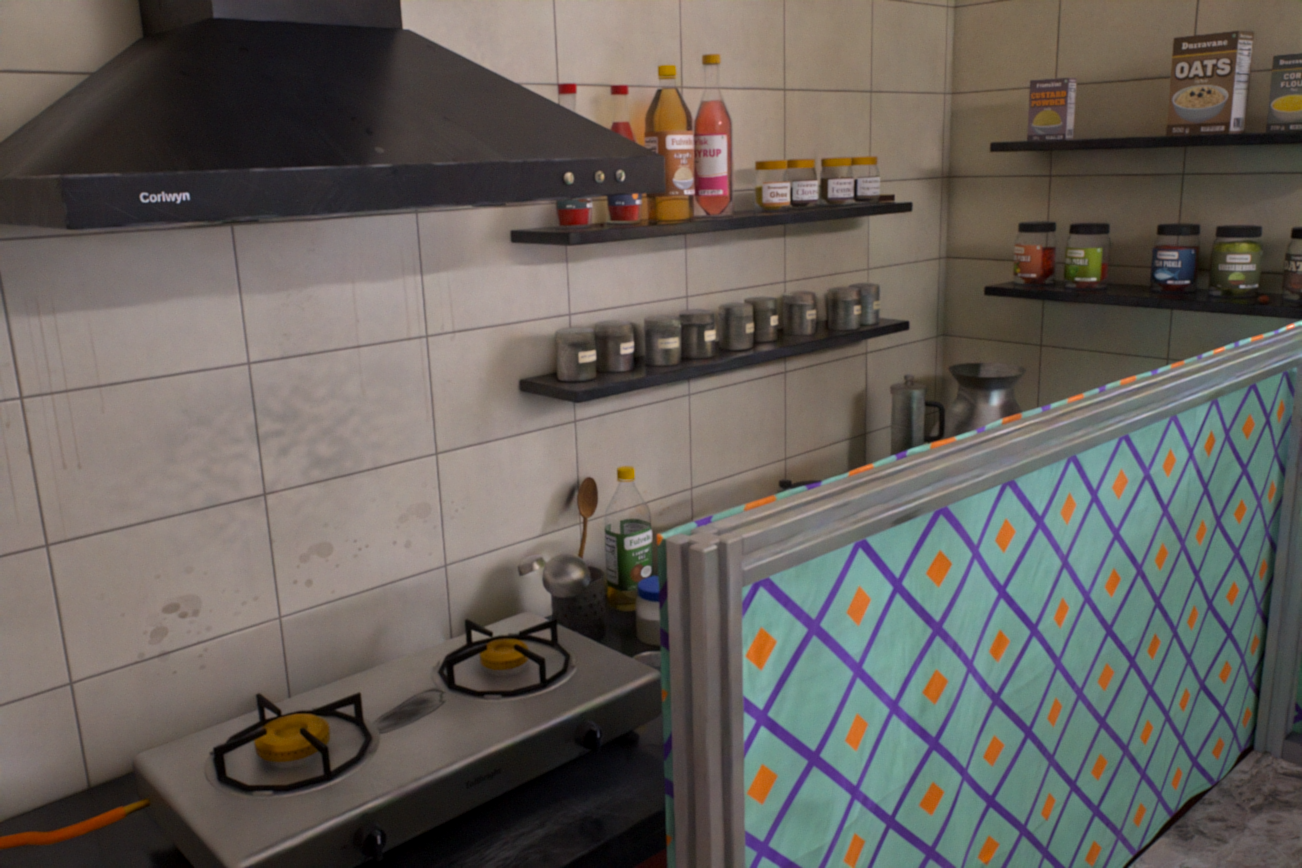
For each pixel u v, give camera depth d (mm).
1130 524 1336
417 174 1219
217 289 1546
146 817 1457
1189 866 1485
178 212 1051
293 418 1654
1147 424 1209
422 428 1811
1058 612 1247
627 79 1990
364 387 1727
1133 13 2339
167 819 1326
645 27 1999
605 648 1661
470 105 1353
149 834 1420
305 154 1148
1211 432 1459
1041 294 2409
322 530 1716
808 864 991
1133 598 1373
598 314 2030
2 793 1457
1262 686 1732
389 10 1405
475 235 1822
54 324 1411
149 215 1034
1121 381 1262
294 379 1645
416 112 1292
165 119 1095
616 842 1388
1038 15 2492
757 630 895
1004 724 1209
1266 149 2200
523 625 1753
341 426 1710
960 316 2786
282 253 1602
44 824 1449
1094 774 1390
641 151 1450
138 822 1447
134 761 1398
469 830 1405
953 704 1116
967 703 1141
